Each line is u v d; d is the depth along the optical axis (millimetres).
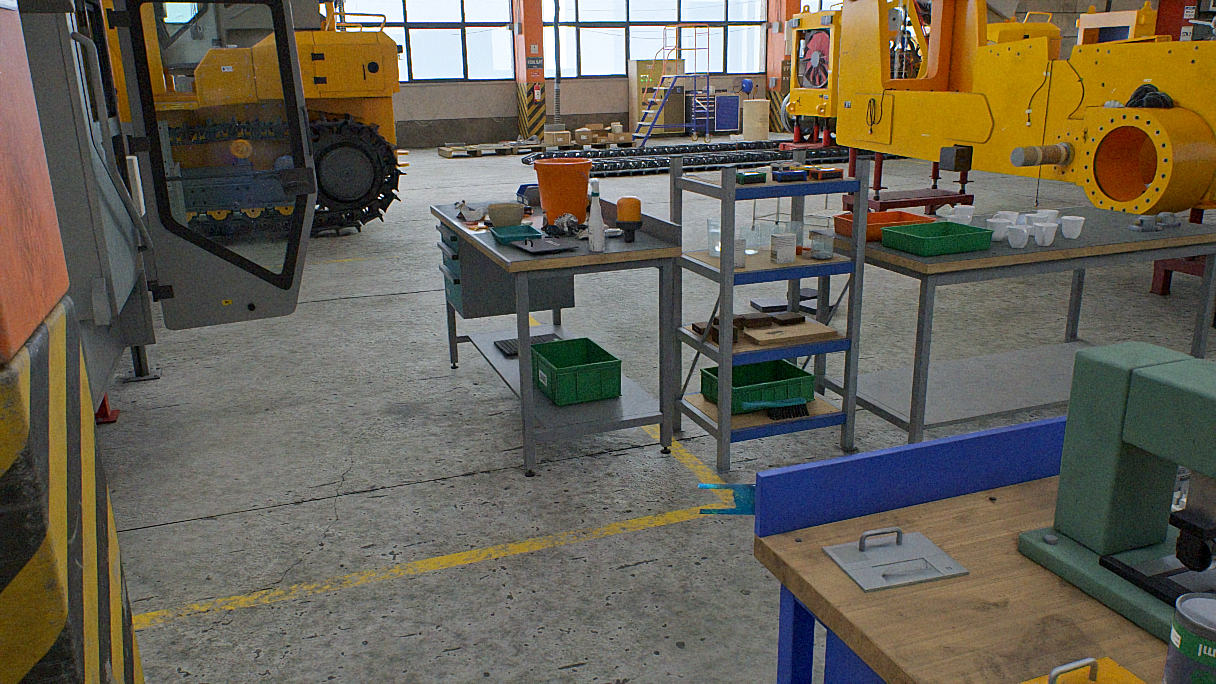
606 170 13700
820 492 1406
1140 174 6329
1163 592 1152
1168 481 1263
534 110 19173
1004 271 3600
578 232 3826
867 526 1417
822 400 4009
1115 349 1256
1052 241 3695
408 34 18681
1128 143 6057
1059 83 6651
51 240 1304
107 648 1337
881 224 3836
